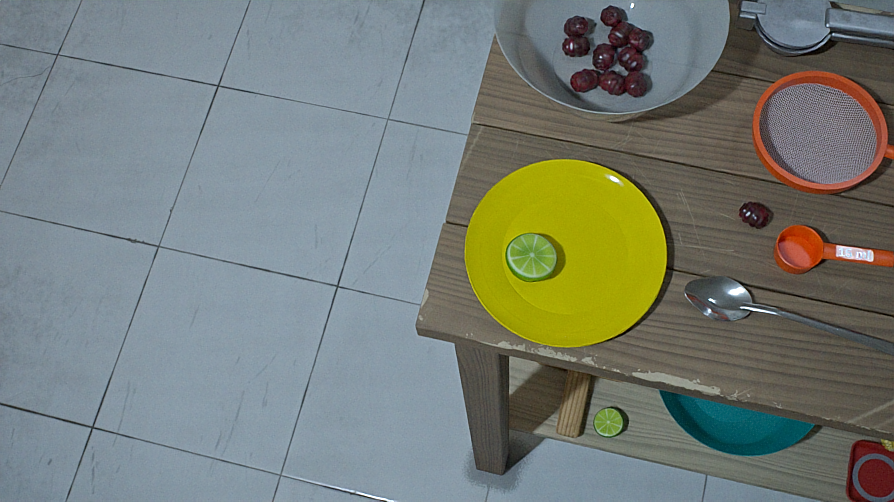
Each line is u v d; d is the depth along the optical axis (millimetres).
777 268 867
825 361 837
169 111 1895
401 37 1927
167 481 1652
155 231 1810
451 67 1899
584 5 969
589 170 891
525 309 855
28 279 1790
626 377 850
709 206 890
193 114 1891
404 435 1660
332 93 1892
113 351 1735
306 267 1772
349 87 1894
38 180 1858
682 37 952
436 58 1907
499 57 954
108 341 1742
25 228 1825
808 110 919
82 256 1800
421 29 1931
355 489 1633
